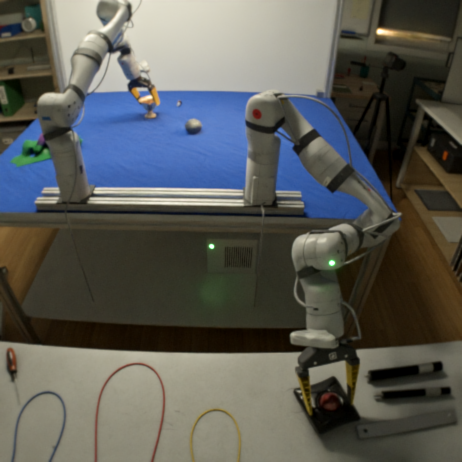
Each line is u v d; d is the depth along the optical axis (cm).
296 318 162.9
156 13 174.5
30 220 115.8
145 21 176.9
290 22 178.2
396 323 189.4
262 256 193.3
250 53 189.0
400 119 327.7
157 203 112.8
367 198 91.6
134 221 116.4
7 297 141.5
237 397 80.7
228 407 78.7
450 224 247.5
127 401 78.4
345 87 258.8
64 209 113.4
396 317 192.5
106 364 85.5
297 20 177.5
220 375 85.0
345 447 71.4
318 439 73.0
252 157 104.1
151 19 176.4
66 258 186.5
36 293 167.0
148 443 71.2
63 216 113.7
